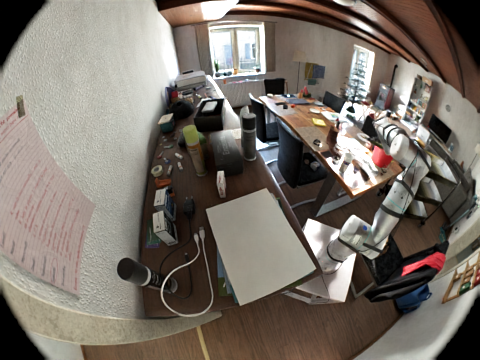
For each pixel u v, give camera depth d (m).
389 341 0.433
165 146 0.774
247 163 0.643
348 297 1.068
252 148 0.609
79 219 0.213
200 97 1.244
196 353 0.829
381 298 0.655
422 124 2.792
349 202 1.827
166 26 1.438
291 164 1.422
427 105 2.339
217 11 1.499
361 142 1.466
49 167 0.147
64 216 0.172
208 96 1.283
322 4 1.059
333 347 0.739
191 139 0.487
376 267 0.852
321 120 1.758
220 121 0.798
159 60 1.098
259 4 1.492
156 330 0.285
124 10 0.327
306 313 1.055
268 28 2.472
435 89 1.778
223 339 0.947
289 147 1.324
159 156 0.717
